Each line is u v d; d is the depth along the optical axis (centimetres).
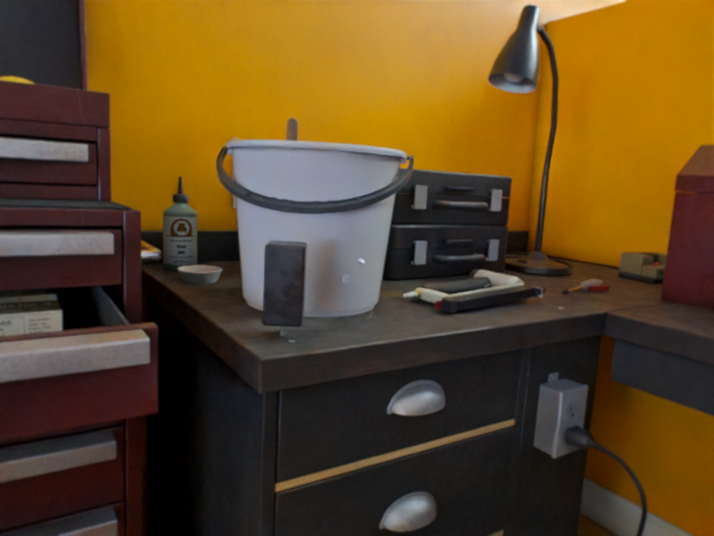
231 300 85.5
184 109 117.4
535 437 92.1
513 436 89.6
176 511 101.3
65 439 68.6
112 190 112.2
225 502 76.6
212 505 81.9
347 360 64.7
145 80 112.4
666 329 83.7
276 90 127.9
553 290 109.9
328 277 76.3
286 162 72.4
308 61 131.1
